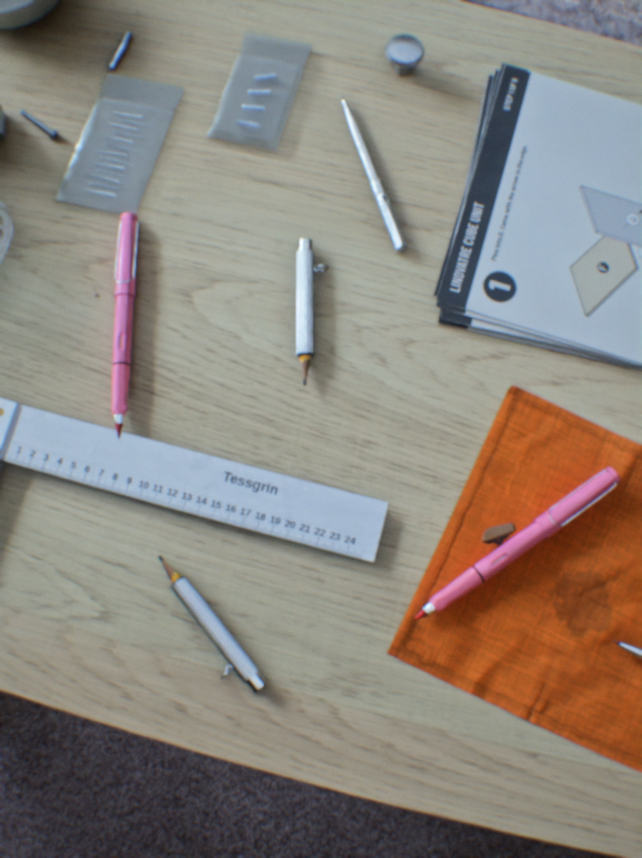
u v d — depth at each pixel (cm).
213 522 62.8
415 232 68.5
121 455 63.2
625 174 69.1
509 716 59.5
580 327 65.8
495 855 115.9
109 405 64.9
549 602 61.4
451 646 60.6
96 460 63.1
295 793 117.9
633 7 150.1
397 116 71.2
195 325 66.5
